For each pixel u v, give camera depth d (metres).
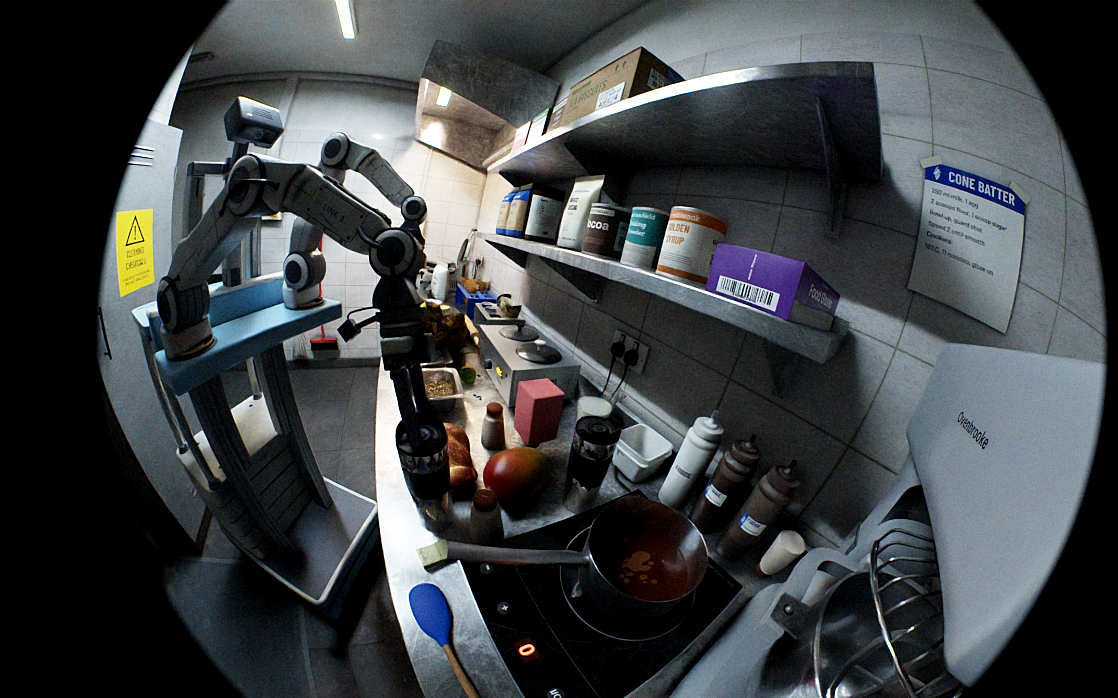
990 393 0.077
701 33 0.529
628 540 0.372
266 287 0.416
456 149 1.891
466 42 0.998
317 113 1.048
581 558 0.278
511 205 1.094
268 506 0.465
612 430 0.475
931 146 0.206
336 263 1.680
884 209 0.315
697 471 0.519
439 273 1.549
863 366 0.373
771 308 0.271
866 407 0.364
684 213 0.405
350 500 0.825
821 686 0.063
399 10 0.584
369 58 0.926
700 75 0.570
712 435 0.497
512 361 0.789
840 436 0.400
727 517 0.547
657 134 0.503
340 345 1.915
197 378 0.167
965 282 0.208
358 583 0.640
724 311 0.314
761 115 0.309
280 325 0.391
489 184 2.112
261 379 0.475
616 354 0.840
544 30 0.933
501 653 0.190
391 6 0.534
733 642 0.239
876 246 0.339
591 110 0.538
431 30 0.823
